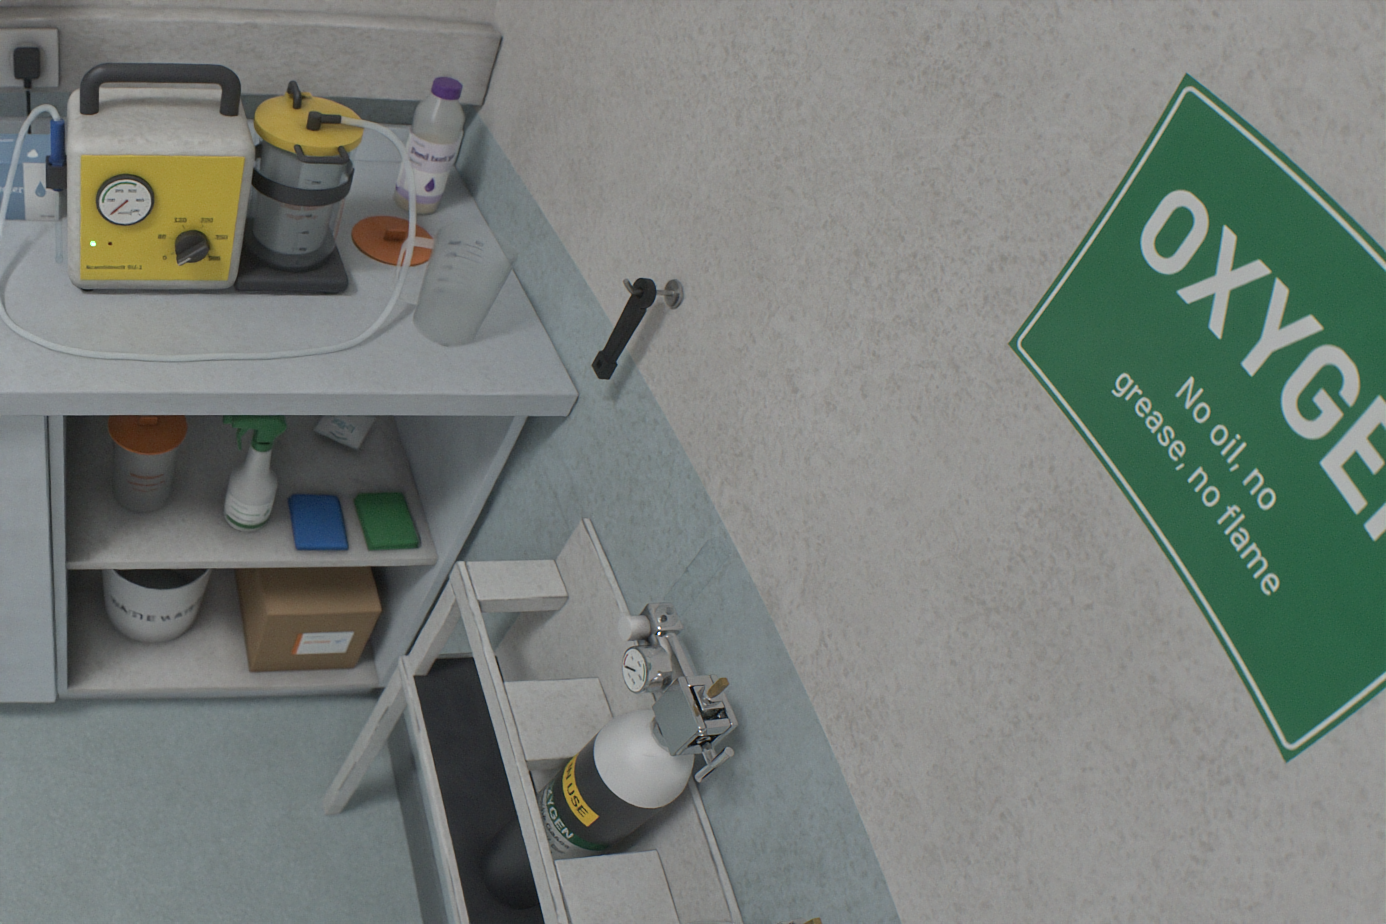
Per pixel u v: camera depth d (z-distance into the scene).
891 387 0.570
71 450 1.520
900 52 0.532
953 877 0.482
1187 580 0.333
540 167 1.106
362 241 1.218
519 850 0.923
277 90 1.250
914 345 0.546
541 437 1.128
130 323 1.103
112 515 1.429
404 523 1.400
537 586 1.039
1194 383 0.330
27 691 1.603
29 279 1.160
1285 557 0.273
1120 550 0.381
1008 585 0.464
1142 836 0.345
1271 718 0.273
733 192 0.742
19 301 1.130
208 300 1.133
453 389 1.030
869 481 0.593
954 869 0.483
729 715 0.676
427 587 1.421
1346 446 0.239
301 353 1.069
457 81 1.156
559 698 0.940
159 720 1.721
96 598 1.766
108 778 1.643
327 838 1.563
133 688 1.637
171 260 1.088
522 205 1.162
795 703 0.665
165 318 1.109
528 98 1.125
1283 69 0.255
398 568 1.556
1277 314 0.276
